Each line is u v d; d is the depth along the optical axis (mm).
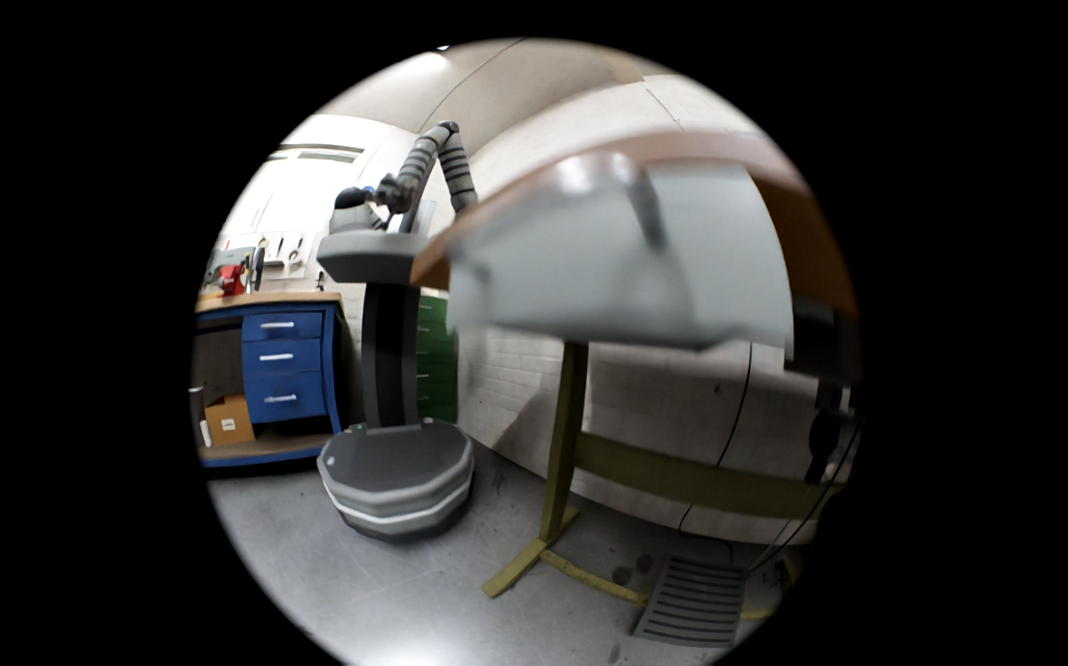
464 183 436
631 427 625
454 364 1375
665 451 542
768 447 283
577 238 73
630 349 614
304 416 465
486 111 620
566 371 395
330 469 347
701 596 138
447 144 297
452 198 477
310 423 642
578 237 73
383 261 396
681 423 508
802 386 195
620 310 66
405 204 286
